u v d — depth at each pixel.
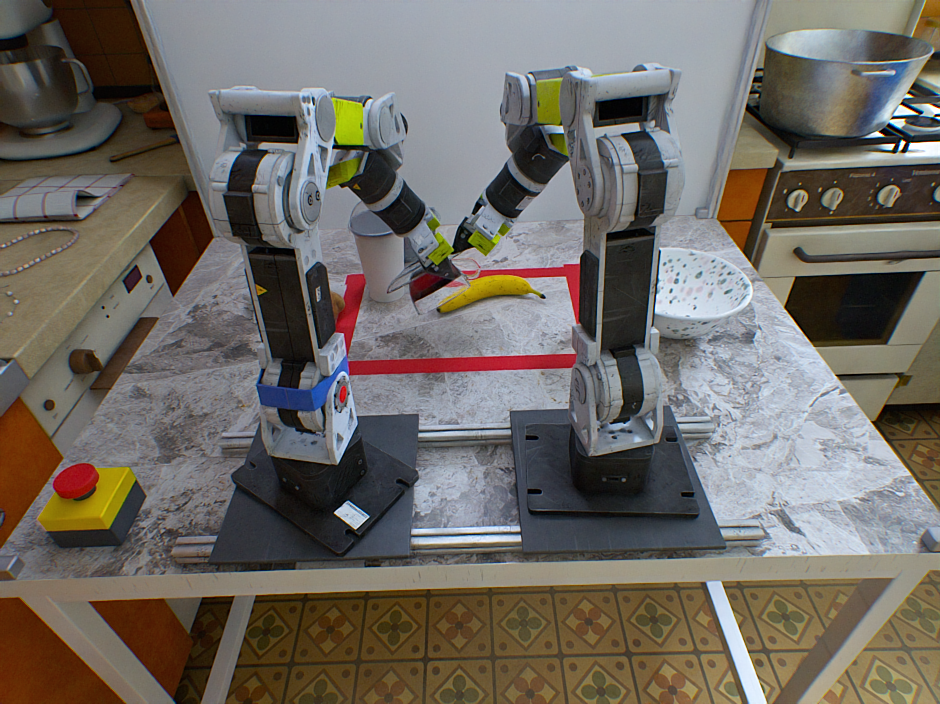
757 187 1.295
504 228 0.748
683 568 0.627
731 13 0.985
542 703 1.237
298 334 0.553
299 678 1.294
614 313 0.547
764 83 1.306
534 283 1.035
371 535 0.618
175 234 1.294
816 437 0.736
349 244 1.170
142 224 1.072
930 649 1.298
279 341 0.562
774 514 0.652
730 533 0.612
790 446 0.727
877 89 1.167
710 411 0.777
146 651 1.084
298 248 0.501
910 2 1.537
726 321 0.928
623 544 0.600
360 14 0.978
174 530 0.664
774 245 1.344
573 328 0.587
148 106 1.560
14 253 0.984
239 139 0.503
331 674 1.297
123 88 1.676
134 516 0.675
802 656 1.294
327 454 0.608
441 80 1.043
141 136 1.433
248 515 0.644
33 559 0.643
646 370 0.564
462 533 0.624
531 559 0.619
